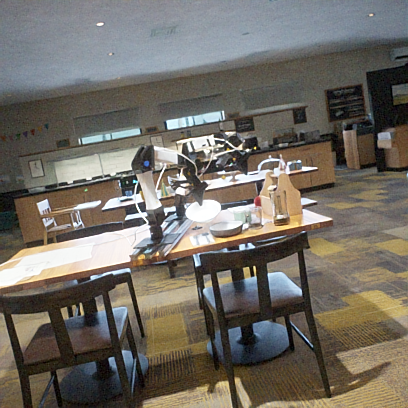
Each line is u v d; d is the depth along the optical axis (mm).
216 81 10596
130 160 7671
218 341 2434
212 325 2126
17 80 7692
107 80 9209
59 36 5598
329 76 10975
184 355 2391
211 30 6648
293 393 1872
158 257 1839
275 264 3739
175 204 2519
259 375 2059
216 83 10601
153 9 5203
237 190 7208
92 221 6958
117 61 7604
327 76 10968
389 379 1850
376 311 2508
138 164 1898
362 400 1744
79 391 2161
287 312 1781
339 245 3965
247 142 7470
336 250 3828
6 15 4562
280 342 2296
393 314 2433
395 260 3304
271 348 2249
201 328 2703
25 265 2090
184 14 5613
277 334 2391
